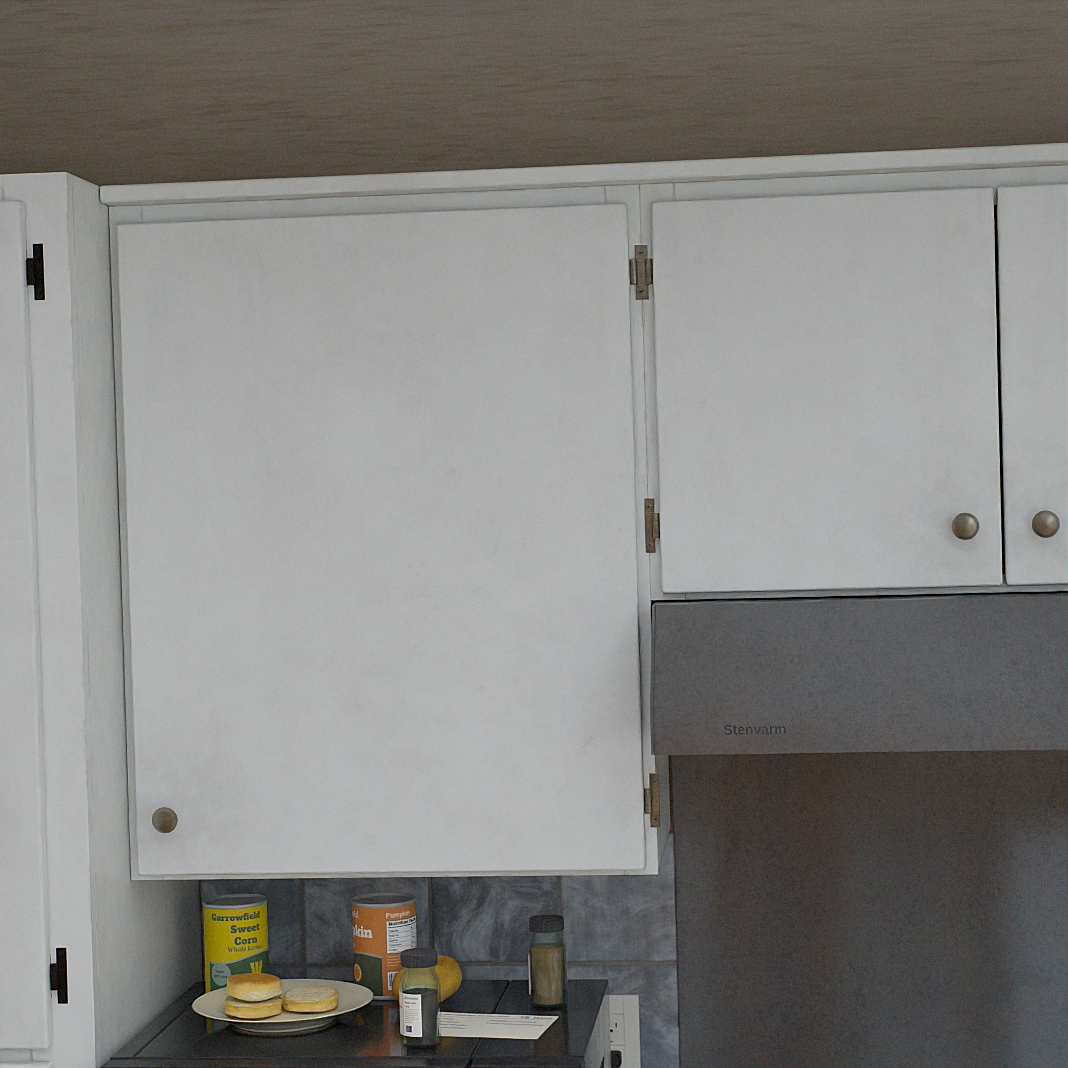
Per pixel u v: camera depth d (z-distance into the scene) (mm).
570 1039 2389
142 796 2492
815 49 2713
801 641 2333
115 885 2461
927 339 2387
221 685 2479
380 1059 2333
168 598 2483
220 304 2468
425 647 2453
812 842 2723
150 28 2799
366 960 2601
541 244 2428
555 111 2748
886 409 2393
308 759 2470
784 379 2404
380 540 2456
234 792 2480
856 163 2375
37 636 2358
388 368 2450
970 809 2702
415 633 2454
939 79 2698
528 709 2443
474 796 2452
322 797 2470
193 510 2477
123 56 2804
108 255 2497
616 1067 2735
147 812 2491
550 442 2433
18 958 2361
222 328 2468
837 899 2722
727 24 2723
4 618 2353
